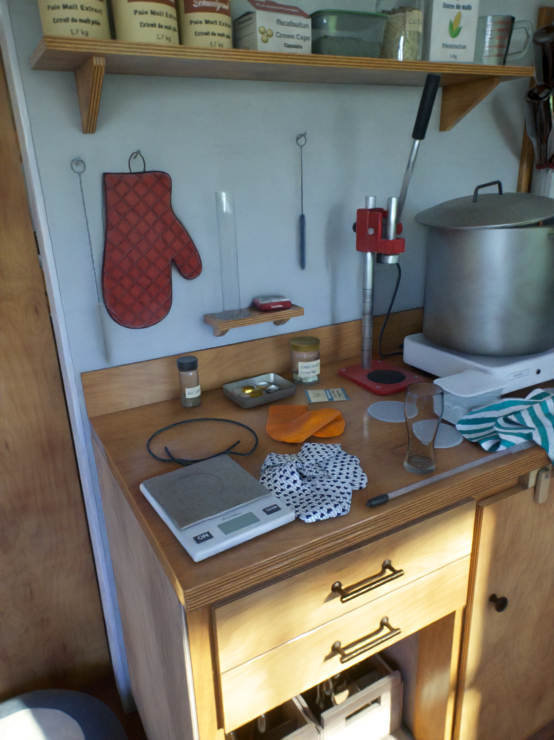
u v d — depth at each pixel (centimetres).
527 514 102.7
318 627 83.6
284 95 117.8
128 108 103.8
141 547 88.6
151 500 83.4
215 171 115.3
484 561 100.2
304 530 77.9
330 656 86.8
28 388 123.4
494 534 99.3
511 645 114.0
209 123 111.9
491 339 116.3
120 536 107.6
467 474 90.4
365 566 84.7
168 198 108.9
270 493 82.7
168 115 107.6
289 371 137.9
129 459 98.9
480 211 110.2
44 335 121.8
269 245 126.3
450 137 142.6
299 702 119.5
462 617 105.4
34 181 99.8
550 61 146.1
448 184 146.9
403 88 131.6
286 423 108.4
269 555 73.2
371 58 104.3
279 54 95.5
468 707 112.6
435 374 128.3
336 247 135.4
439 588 96.0
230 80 111.5
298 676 84.4
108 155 104.5
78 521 138.6
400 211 119.5
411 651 121.2
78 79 95.8
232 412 116.3
